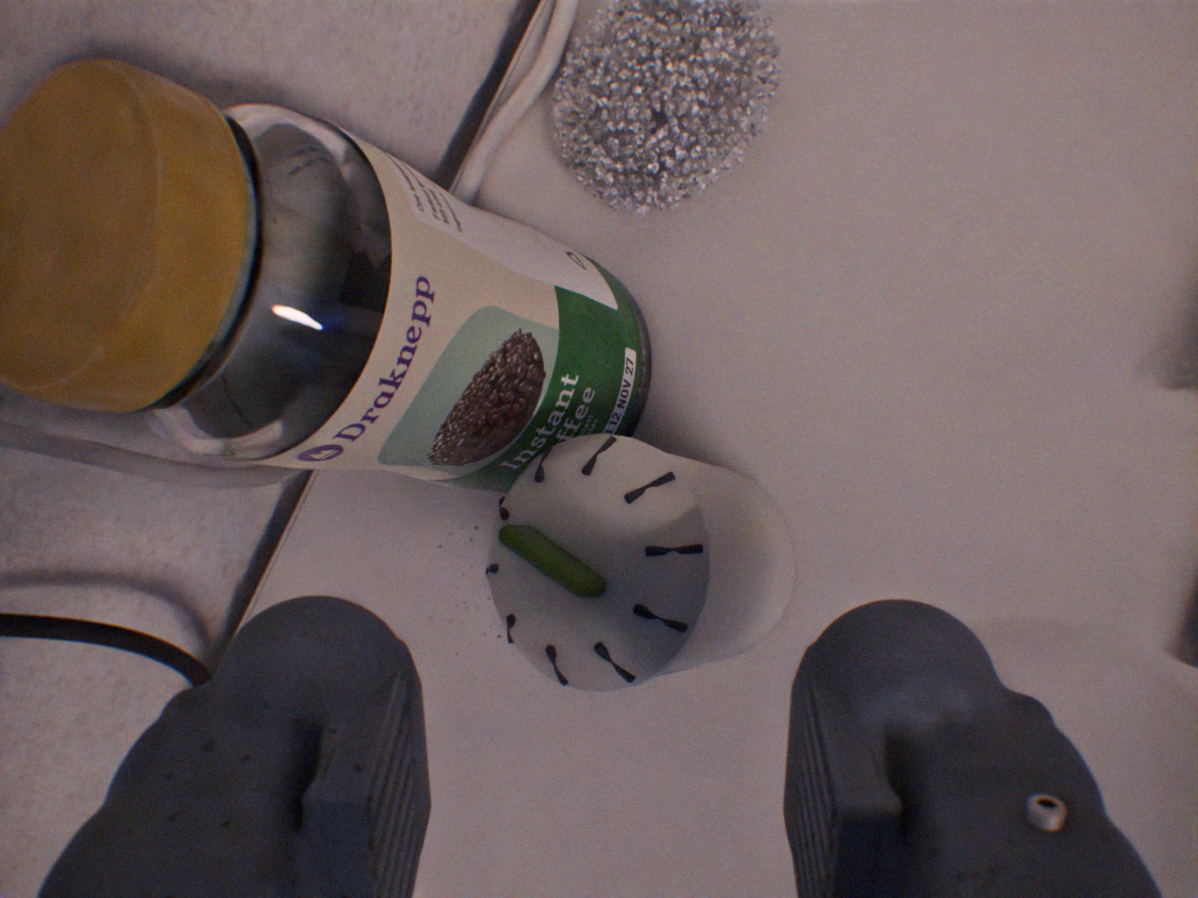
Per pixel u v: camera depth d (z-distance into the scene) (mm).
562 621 204
